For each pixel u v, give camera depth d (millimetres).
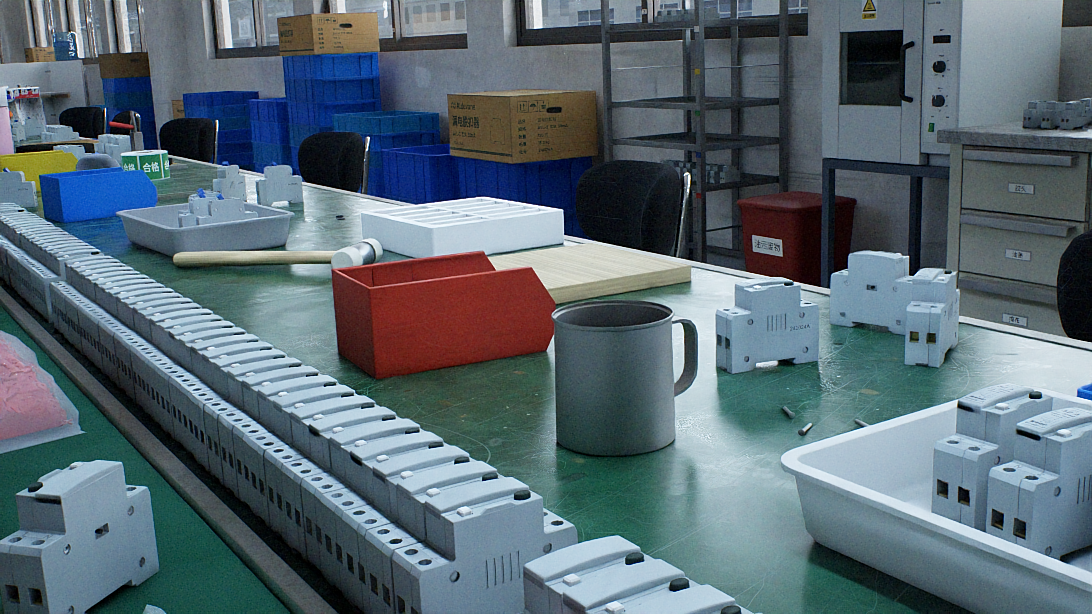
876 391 855
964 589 519
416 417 839
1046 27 3380
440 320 955
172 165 2803
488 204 1647
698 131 4246
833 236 3737
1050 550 552
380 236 1550
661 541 615
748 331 912
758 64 4583
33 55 14417
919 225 3956
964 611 527
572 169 5393
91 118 6258
